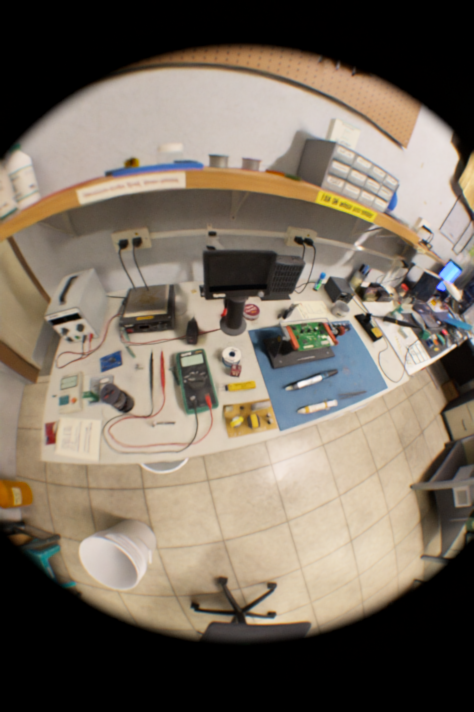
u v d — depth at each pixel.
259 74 0.121
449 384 1.358
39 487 0.542
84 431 0.323
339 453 1.025
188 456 0.350
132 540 0.449
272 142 0.306
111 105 0.117
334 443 1.065
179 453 0.350
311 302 0.701
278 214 0.513
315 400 0.462
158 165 0.206
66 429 0.311
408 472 0.921
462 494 0.471
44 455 0.258
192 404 0.377
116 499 0.694
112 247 0.461
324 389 0.484
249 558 0.604
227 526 0.721
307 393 0.471
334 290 0.696
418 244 0.515
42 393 0.915
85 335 0.440
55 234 0.334
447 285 0.523
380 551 0.550
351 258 0.739
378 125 0.202
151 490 0.777
